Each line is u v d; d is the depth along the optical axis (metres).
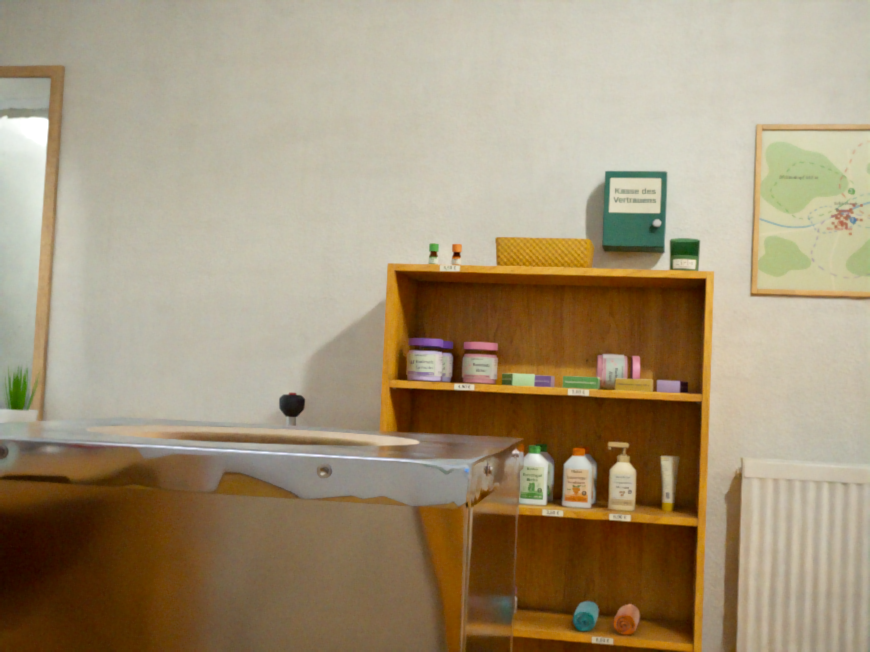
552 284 3.149
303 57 3.382
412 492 1.373
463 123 3.276
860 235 3.043
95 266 3.473
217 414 3.369
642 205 3.059
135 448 1.431
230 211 3.398
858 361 3.029
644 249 3.096
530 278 3.008
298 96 3.378
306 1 3.391
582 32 3.224
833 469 2.926
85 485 1.440
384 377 2.949
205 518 1.417
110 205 3.475
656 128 3.168
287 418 3.231
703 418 2.787
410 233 3.287
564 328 3.149
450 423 3.195
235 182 3.401
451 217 3.266
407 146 3.304
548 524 3.126
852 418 3.023
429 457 1.427
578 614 2.852
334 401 3.302
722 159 3.128
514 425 3.160
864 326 3.031
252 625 1.400
